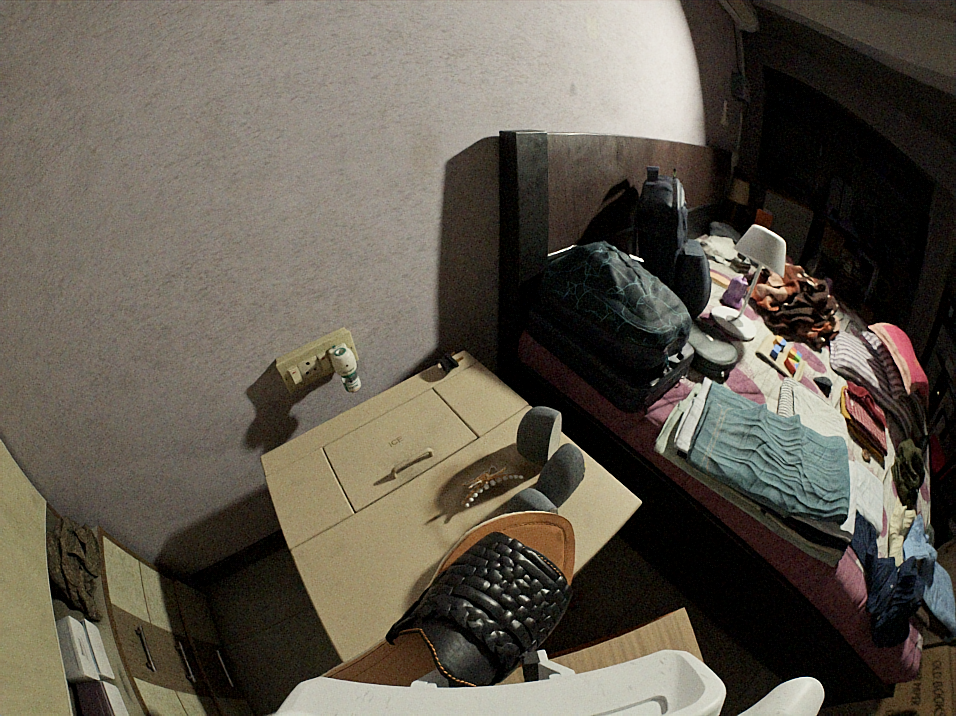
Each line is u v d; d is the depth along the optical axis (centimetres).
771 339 88.1
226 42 27.0
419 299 82.0
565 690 10.5
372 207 61.9
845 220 194.5
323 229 58.3
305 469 59.2
